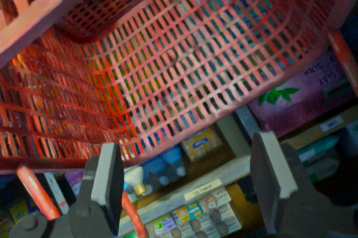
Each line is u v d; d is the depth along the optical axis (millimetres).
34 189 280
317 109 1433
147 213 1432
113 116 533
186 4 495
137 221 419
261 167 133
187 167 1737
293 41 443
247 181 1387
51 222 125
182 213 1410
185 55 506
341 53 339
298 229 100
